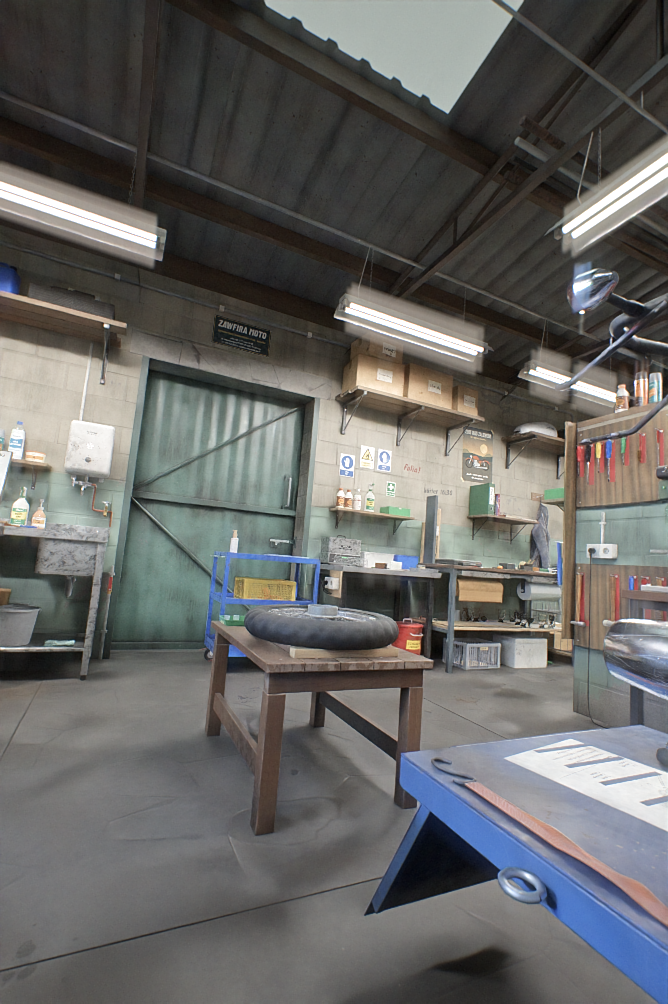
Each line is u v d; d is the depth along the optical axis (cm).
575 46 243.1
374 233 362.4
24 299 295.3
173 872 118.7
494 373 525.4
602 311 444.7
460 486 487.9
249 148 296.6
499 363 529.9
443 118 277.9
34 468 322.9
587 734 91.6
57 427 333.8
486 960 99.2
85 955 92.7
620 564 279.2
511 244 368.1
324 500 419.4
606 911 43.5
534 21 233.4
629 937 41.5
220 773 174.2
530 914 113.8
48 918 101.1
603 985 95.3
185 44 244.2
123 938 97.5
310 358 424.6
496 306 437.5
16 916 101.0
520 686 352.3
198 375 393.3
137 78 259.6
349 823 147.5
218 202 332.5
